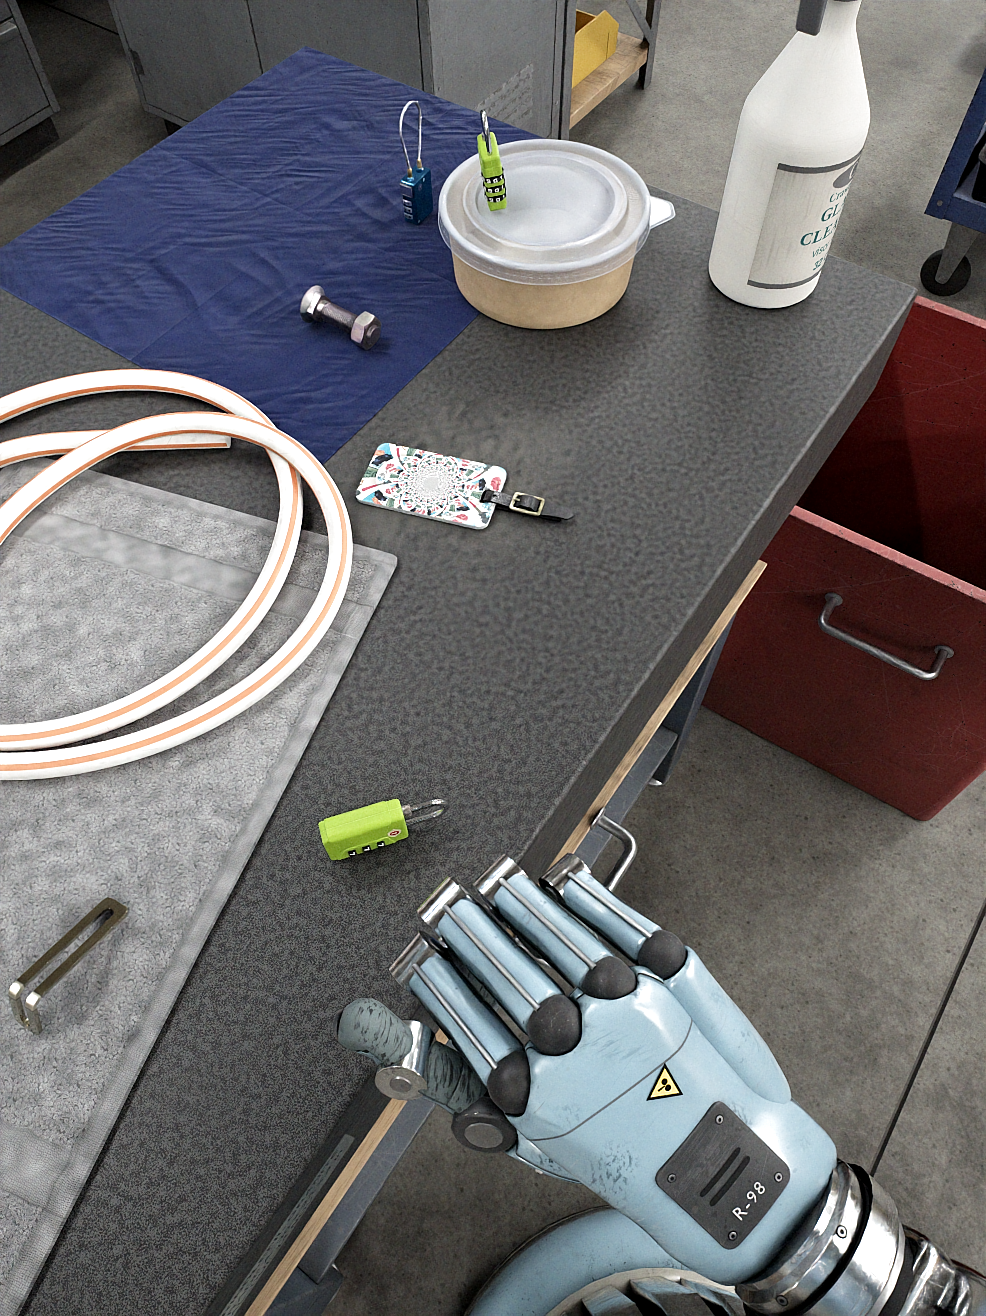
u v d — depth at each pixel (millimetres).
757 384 649
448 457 611
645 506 594
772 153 593
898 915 1350
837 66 559
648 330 679
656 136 2364
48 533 582
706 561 572
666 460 614
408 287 705
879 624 1144
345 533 562
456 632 547
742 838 1411
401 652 540
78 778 497
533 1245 972
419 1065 313
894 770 1357
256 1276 433
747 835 1414
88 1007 437
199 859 473
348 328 661
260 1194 401
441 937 344
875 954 1322
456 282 707
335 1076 425
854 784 1444
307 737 508
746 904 1360
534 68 1989
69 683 527
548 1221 1159
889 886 1372
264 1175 405
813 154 585
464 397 646
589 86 2303
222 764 500
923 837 1410
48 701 521
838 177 604
